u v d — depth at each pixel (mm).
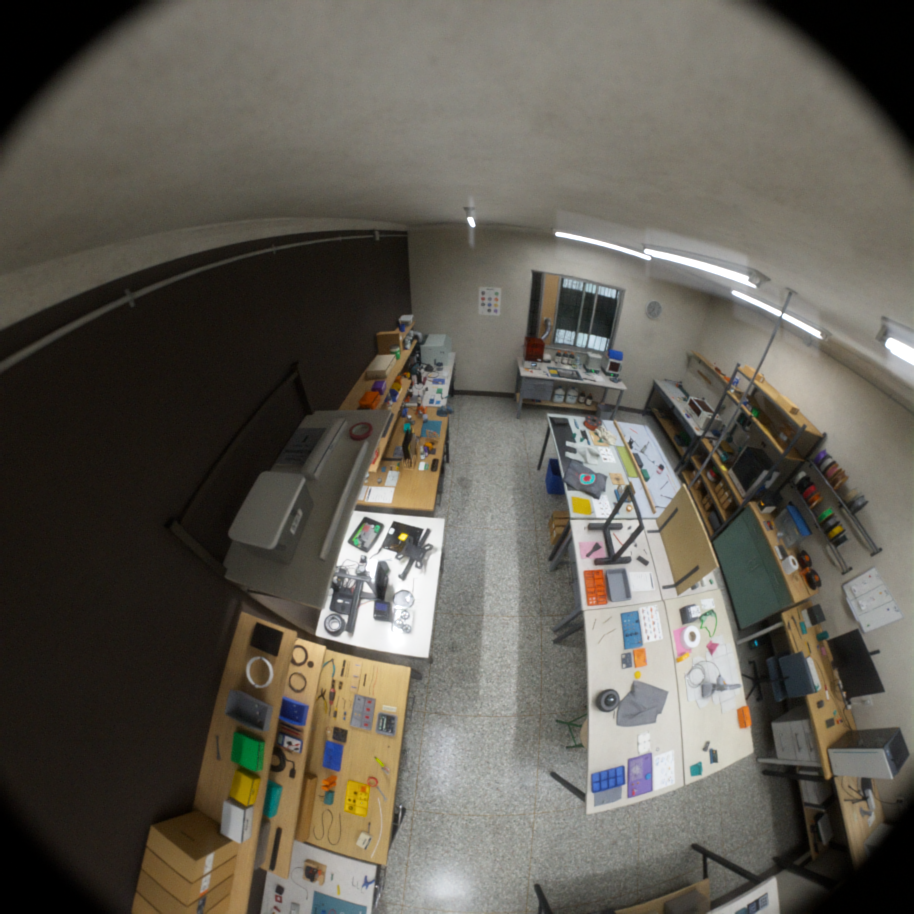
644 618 1396
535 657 1948
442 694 1760
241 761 433
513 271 3029
